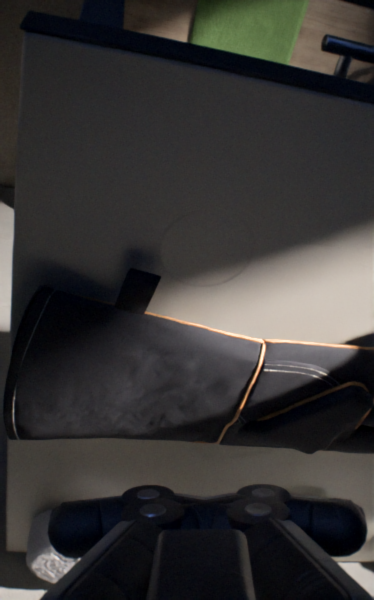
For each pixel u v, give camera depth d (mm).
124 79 297
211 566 76
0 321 966
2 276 1054
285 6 882
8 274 1062
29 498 589
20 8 1028
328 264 396
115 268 385
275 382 440
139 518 147
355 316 433
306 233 376
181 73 297
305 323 435
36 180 335
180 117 314
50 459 540
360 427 511
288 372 435
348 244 385
